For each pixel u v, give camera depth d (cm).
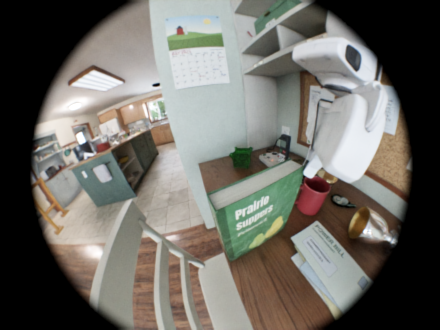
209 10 30.2
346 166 6.2
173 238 99.6
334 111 8.3
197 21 32.8
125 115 369.1
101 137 144.1
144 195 167.1
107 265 10.0
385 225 9.7
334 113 8.7
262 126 69.0
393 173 14.2
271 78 55.5
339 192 31.3
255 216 15.8
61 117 146.3
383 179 18.1
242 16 32.9
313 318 7.1
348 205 24.9
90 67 80.0
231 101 60.3
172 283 61.7
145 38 89.4
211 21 34.3
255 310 11.9
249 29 38.0
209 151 70.7
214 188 46.6
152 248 89.1
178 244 93.7
